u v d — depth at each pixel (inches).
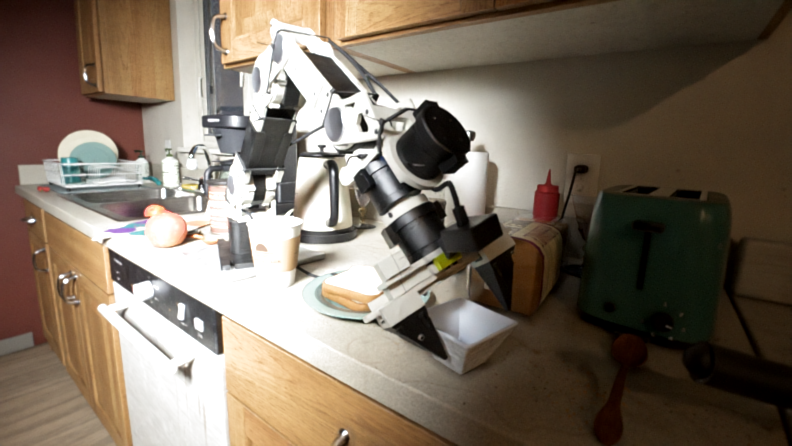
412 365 15.98
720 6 19.70
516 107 35.18
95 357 48.60
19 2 68.12
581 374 15.68
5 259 71.90
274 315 20.14
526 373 15.65
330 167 32.52
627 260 18.55
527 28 24.91
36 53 71.73
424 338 14.42
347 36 29.52
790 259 23.28
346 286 20.99
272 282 23.56
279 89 22.07
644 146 29.44
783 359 17.17
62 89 75.92
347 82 19.20
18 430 53.56
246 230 27.96
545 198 30.70
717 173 26.93
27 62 70.81
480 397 14.02
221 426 27.85
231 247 28.04
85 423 56.71
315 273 27.04
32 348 76.05
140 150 81.30
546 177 34.31
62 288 48.22
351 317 18.92
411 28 26.81
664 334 17.77
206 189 42.22
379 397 15.57
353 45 30.85
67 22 74.99
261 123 23.74
